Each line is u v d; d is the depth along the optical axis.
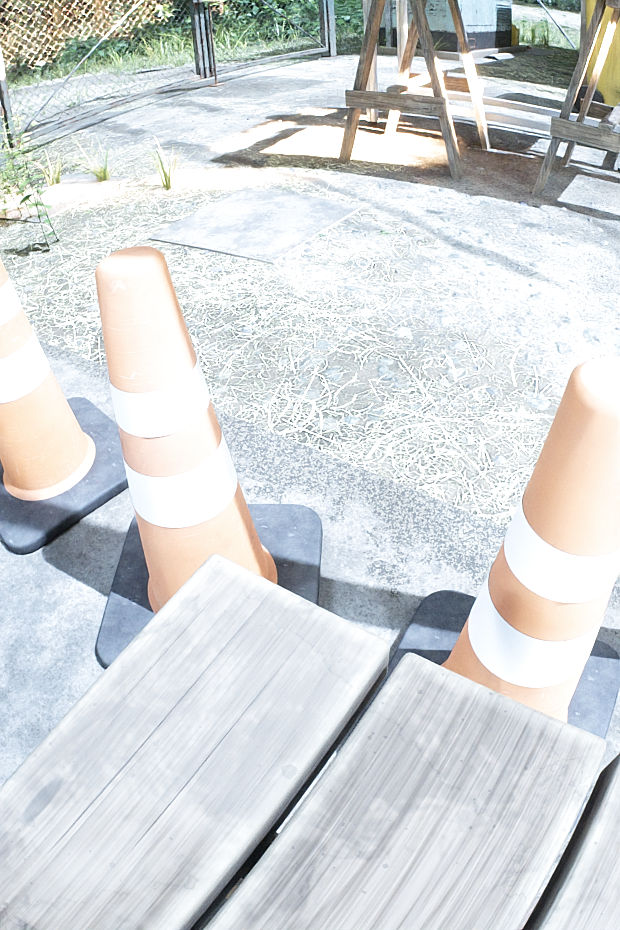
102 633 0.737
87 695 0.237
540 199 1.779
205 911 0.187
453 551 0.833
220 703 0.235
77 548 0.863
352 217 1.656
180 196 1.886
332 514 0.889
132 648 0.253
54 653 0.740
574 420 0.342
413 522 0.872
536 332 1.211
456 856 0.187
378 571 0.817
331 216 1.647
